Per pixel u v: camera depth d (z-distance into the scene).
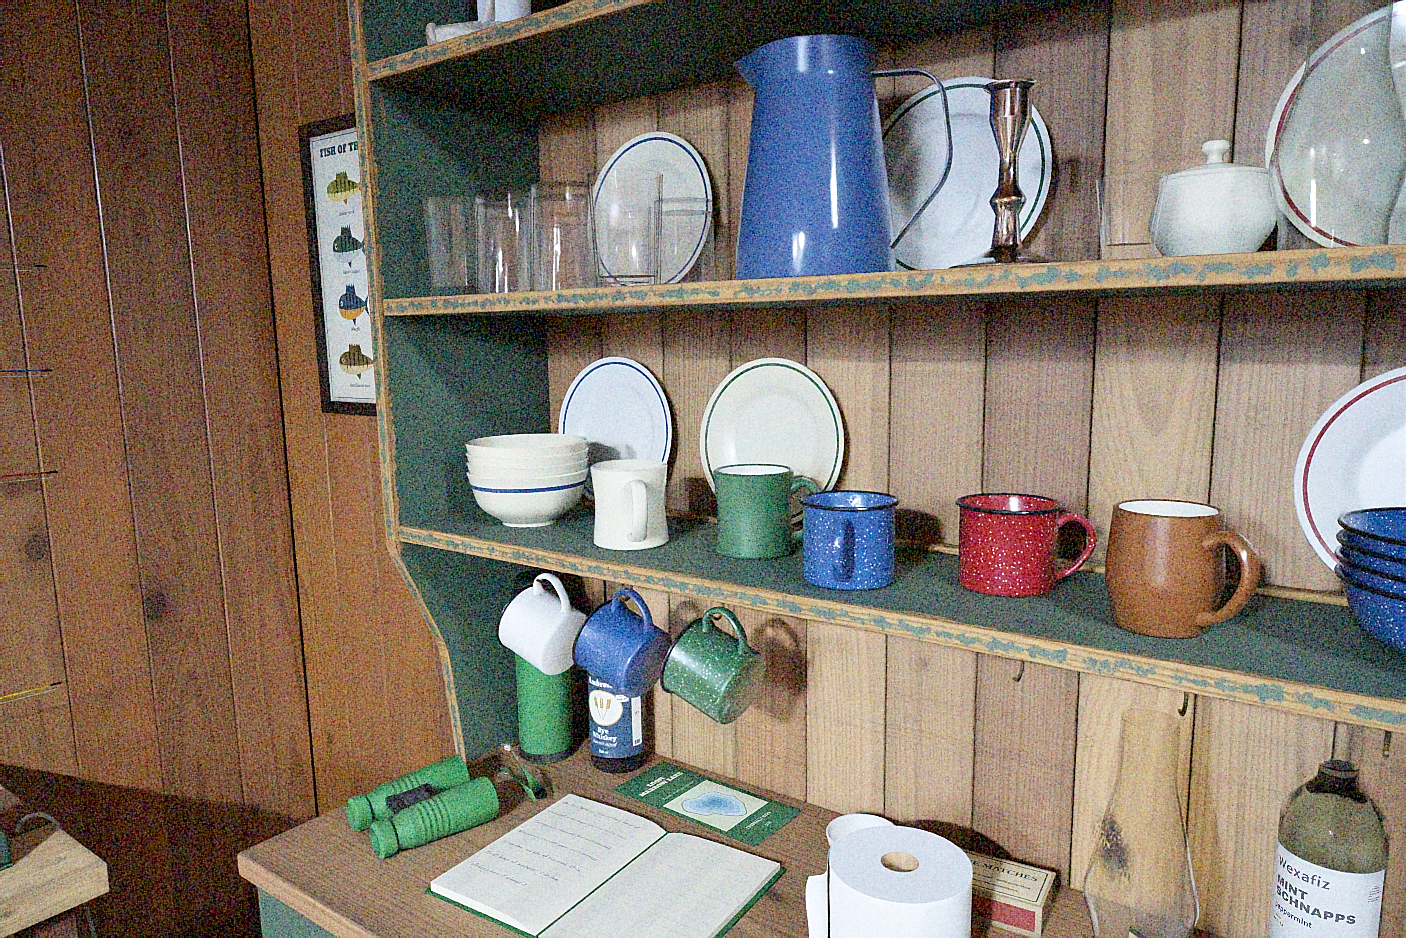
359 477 1.728
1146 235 0.885
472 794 1.146
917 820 1.115
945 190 0.980
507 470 1.121
